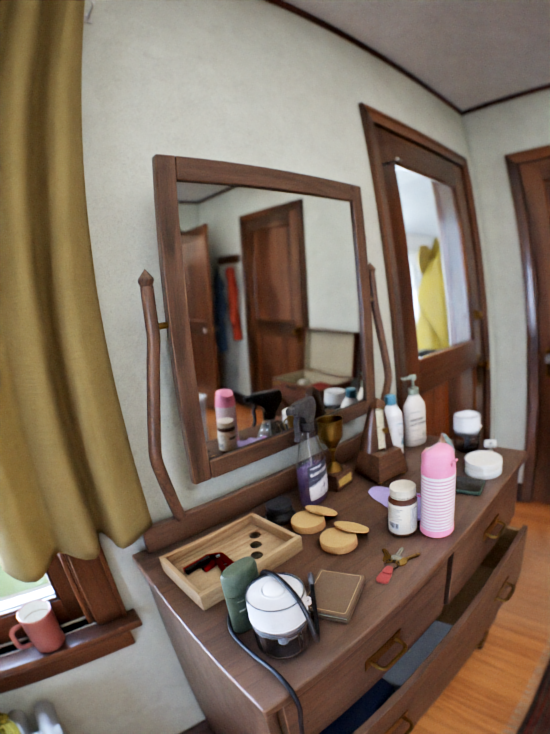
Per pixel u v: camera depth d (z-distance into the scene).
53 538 0.615
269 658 0.439
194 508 0.811
